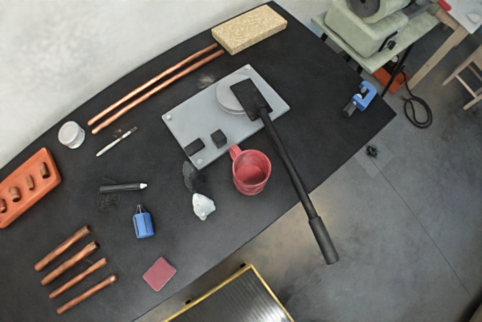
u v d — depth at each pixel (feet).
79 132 2.030
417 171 5.095
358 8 2.394
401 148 5.275
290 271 4.419
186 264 1.793
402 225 4.693
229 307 2.385
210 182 2.005
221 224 1.899
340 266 4.442
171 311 4.128
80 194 1.944
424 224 4.692
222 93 2.102
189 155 2.001
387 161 5.163
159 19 2.117
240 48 2.411
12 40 1.322
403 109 5.632
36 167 2.003
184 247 1.835
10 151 2.012
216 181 2.009
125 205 1.928
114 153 2.072
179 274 1.766
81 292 1.677
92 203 1.923
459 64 6.331
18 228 1.815
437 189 4.955
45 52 1.594
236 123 2.135
